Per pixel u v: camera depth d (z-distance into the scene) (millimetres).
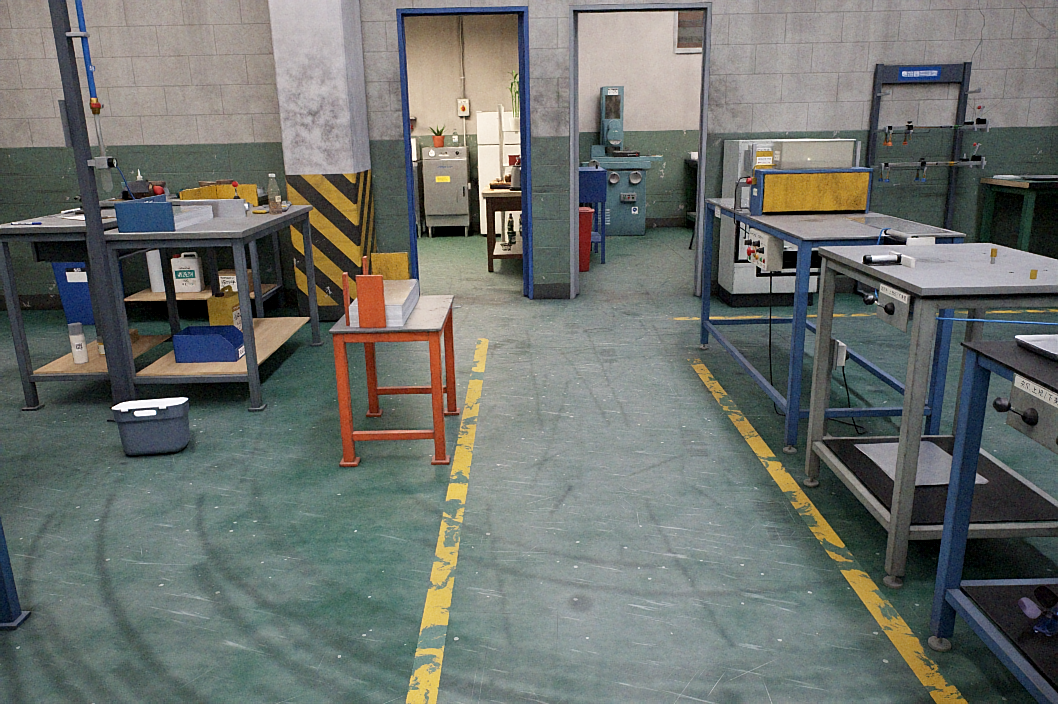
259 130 5757
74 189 5858
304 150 5198
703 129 5783
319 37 5013
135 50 5603
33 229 3607
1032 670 1636
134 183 5374
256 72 5650
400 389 3654
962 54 5661
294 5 4961
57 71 5636
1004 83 5716
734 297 5693
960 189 5916
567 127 5771
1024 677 1628
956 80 5677
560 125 5767
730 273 5687
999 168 5878
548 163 5838
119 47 5597
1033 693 1600
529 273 6057
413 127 9895
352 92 5236
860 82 5706
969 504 1868
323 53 5039
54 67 5629
